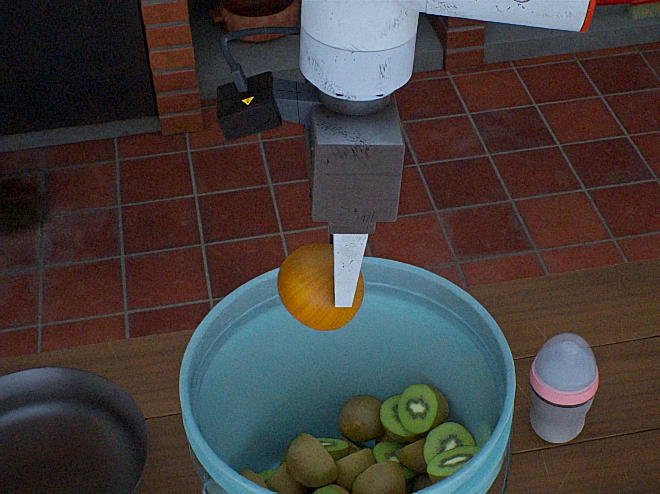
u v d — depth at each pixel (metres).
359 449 1.193
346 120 0.742
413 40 0.721
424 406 1.129
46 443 1.272
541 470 1.238
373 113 0.751
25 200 2.838
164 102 2.958
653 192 2.783
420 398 1.136
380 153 0.725
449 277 2.569
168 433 1.296
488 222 2.714
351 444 1.196
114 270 2.623
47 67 2.831
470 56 3.213
